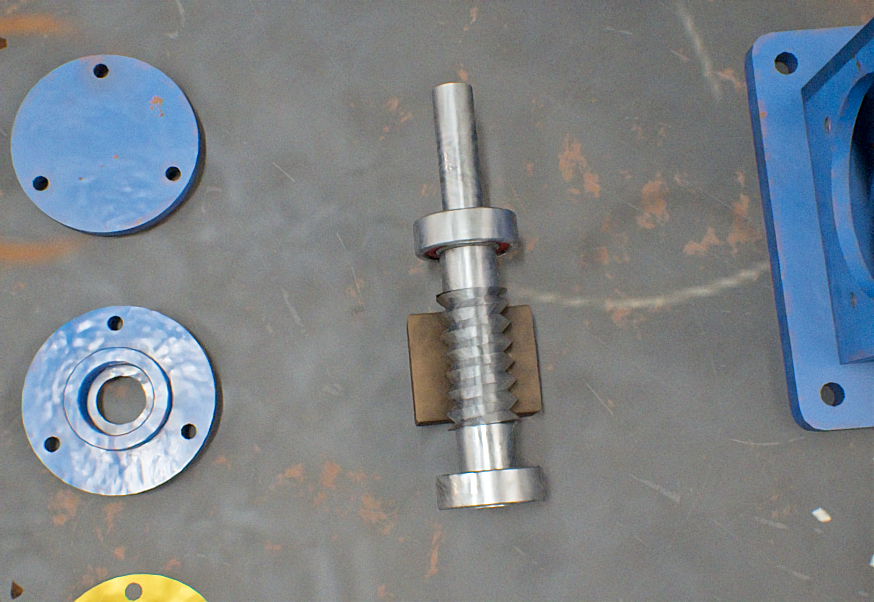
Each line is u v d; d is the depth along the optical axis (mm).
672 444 434
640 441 433
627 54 455
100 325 421
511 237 398
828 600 428
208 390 420
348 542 423
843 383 430
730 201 448
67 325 421
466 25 454
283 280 436
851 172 442
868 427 438
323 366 432
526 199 445
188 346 422
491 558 425
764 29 459
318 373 432
